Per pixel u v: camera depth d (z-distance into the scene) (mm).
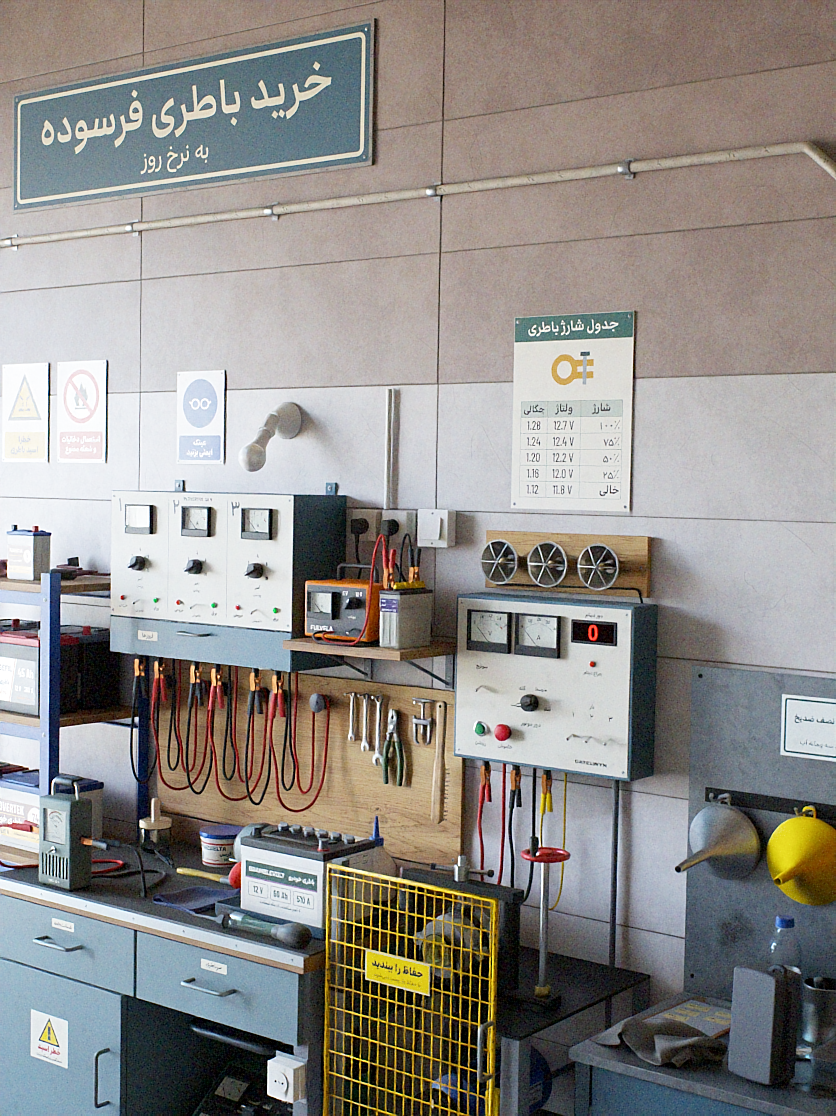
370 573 3788
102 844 3604
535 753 3395
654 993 3353
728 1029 3069
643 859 3360
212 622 3841
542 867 3111
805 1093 2761
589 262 3399
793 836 3090
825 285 3081
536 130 3471
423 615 3541
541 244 3471
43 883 3722
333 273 3831
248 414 4013
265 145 3942
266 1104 3545
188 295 4130
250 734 4017
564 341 3438
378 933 3389
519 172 3501
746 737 3196
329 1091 3245
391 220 3720
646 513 3333
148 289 4219
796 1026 2815
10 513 4591
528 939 3542
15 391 4554
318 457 3876
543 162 3462
